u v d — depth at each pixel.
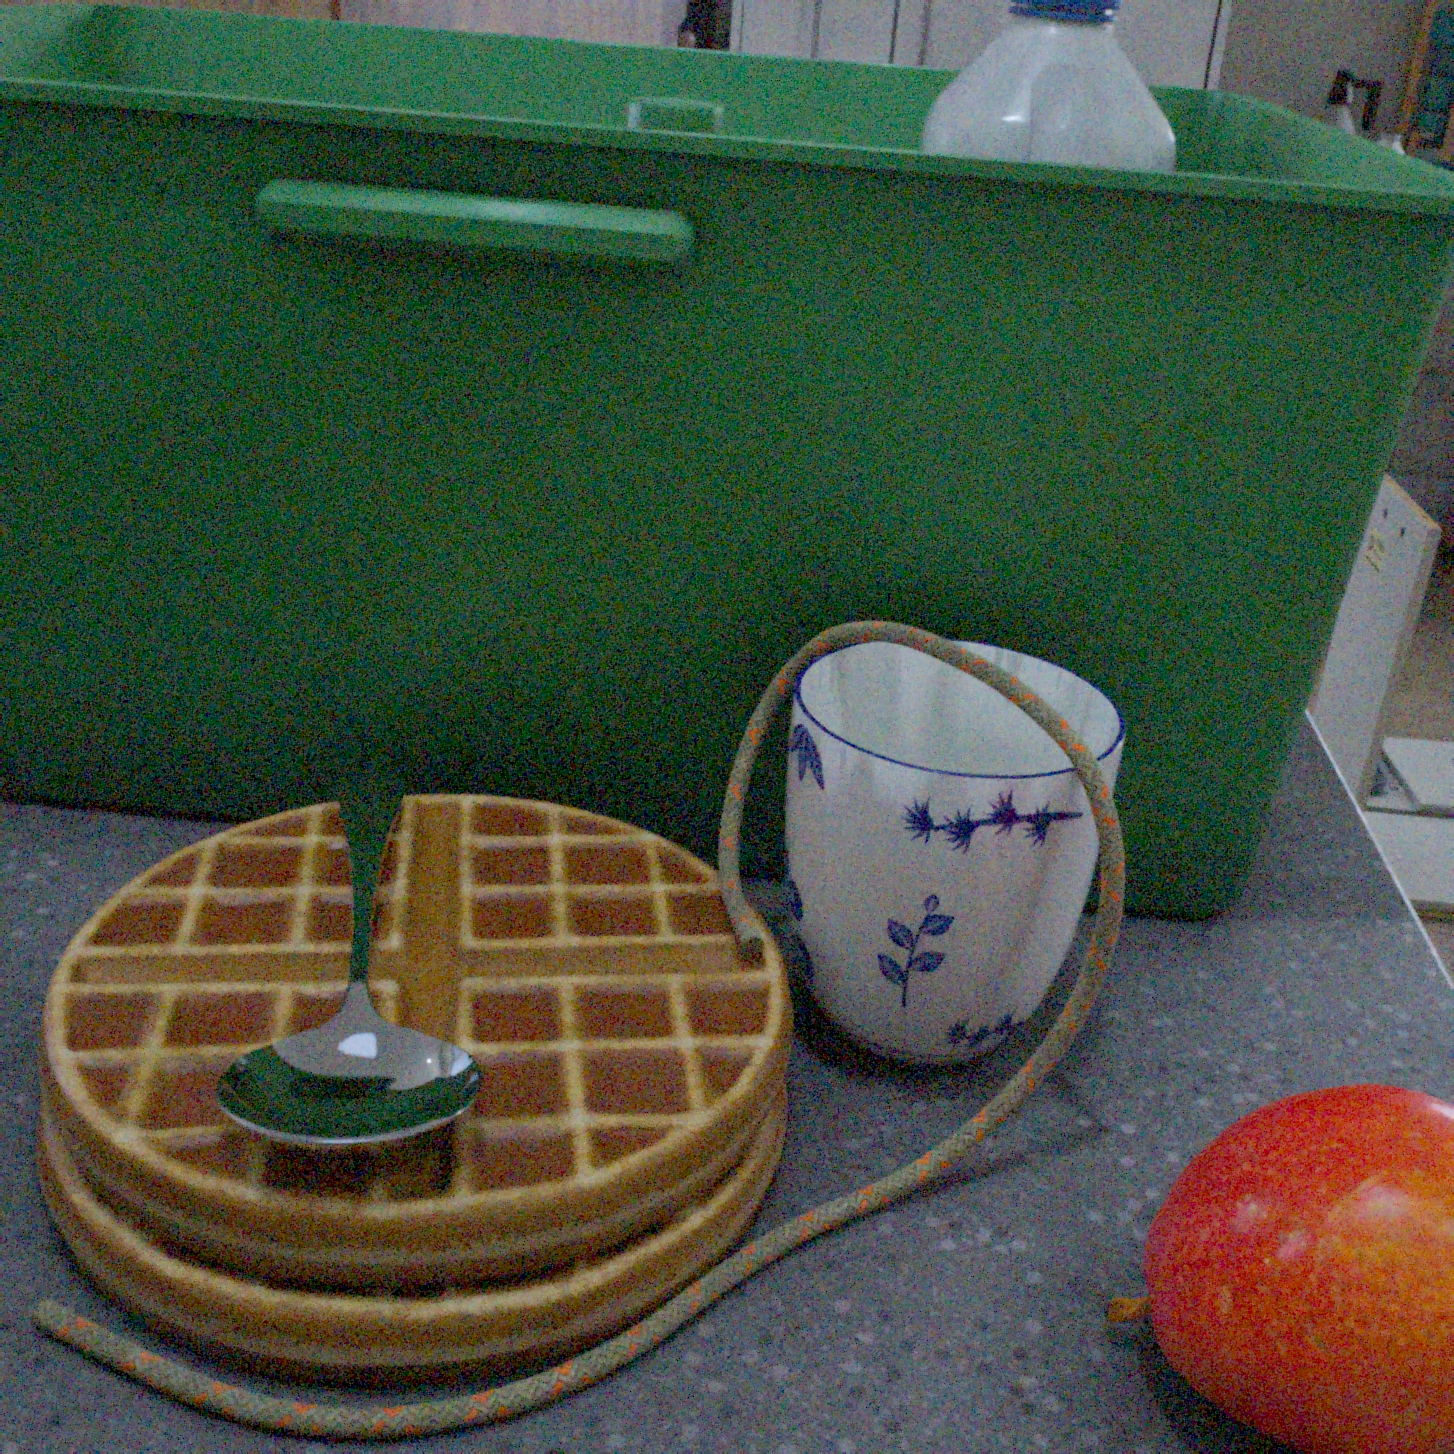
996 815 0.373
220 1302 0.317
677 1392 0.326
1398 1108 0.308
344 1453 0.308
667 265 0.400
